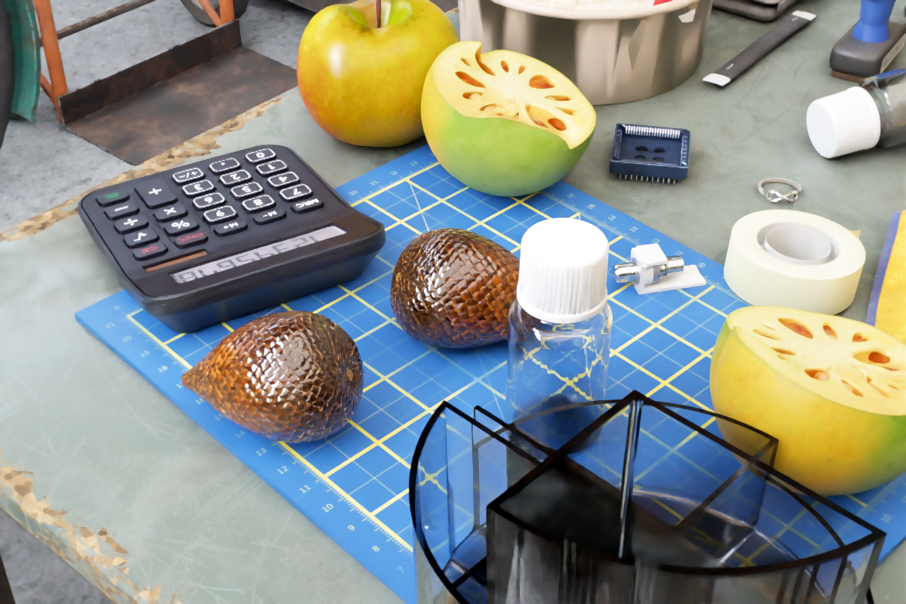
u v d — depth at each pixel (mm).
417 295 492
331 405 452
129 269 540
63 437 482
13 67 1878
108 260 554
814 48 732
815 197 611
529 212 596
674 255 569
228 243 554
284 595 424
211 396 468
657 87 685
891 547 436
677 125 664
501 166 567
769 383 415
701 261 565
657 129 641
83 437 482
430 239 499
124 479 465
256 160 615
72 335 530
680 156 628
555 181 588
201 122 2218
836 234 552
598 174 627
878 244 580
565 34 654
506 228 585
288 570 432
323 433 458
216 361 465
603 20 648
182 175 606
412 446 474
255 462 468
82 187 2065
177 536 444
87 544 441
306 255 522
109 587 437
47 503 456
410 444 475
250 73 2358
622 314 536
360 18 627
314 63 609
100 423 488
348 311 537
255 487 462
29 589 1422
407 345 520
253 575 430
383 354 516
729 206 605
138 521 449
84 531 446
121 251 553
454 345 504
